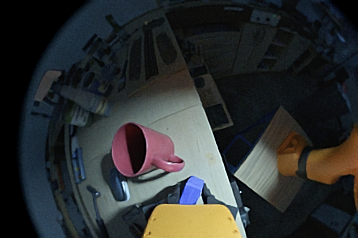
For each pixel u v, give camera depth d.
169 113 0.204
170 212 0.087
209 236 0.061
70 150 0.204
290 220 1.180
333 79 0.761
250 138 1.246
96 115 0.211
